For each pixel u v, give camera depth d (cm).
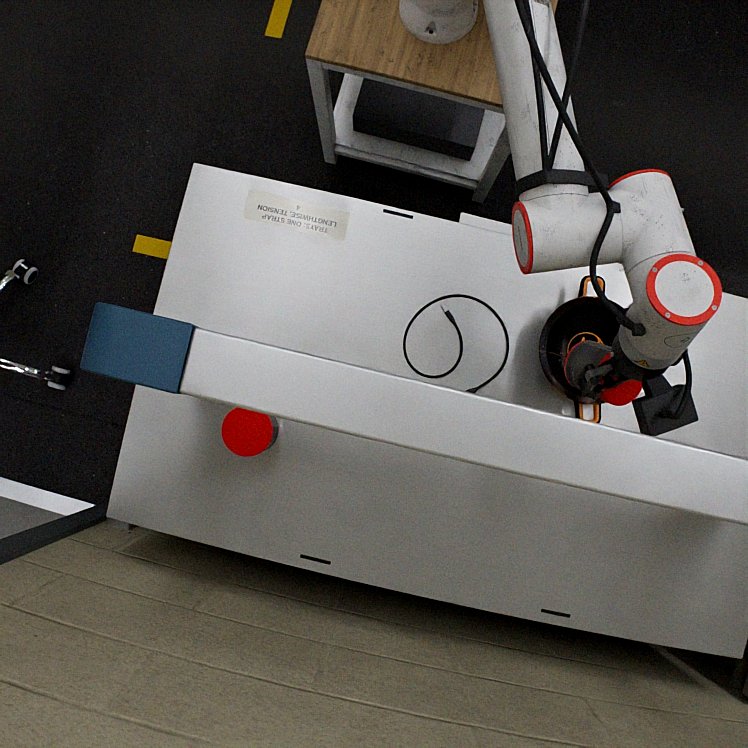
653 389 89.2
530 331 122.4
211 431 121.6
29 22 207.0
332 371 71.0
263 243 123.1
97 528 145.0
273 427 115.0
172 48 206.5
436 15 130.5
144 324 71.0
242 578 136.8
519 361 122.2
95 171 204.8
